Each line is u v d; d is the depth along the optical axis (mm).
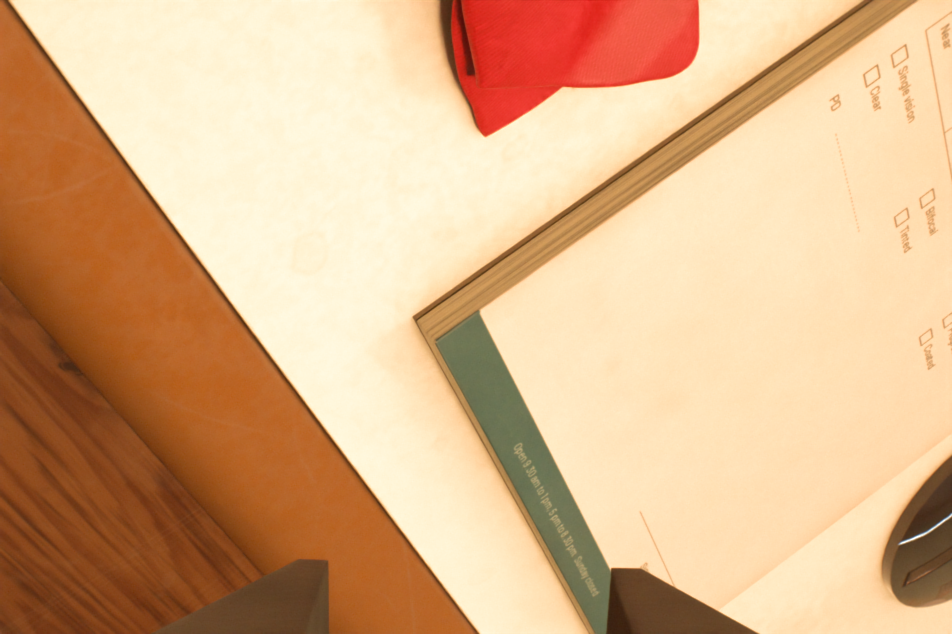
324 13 294
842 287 397
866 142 372
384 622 398
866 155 374
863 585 499
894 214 391
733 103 353
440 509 384
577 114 337
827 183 373
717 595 445
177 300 314
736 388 398
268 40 292
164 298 312
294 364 337
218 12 284
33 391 1330
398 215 329
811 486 438
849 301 401
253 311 324
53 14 269
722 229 364
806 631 497
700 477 411
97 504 1430
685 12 319
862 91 362
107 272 303
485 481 386
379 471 367
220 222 309
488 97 318
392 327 345
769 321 390
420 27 306
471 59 309
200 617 85
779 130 356
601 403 377
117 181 293
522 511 395
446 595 404
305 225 319
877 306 408
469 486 384
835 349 409
